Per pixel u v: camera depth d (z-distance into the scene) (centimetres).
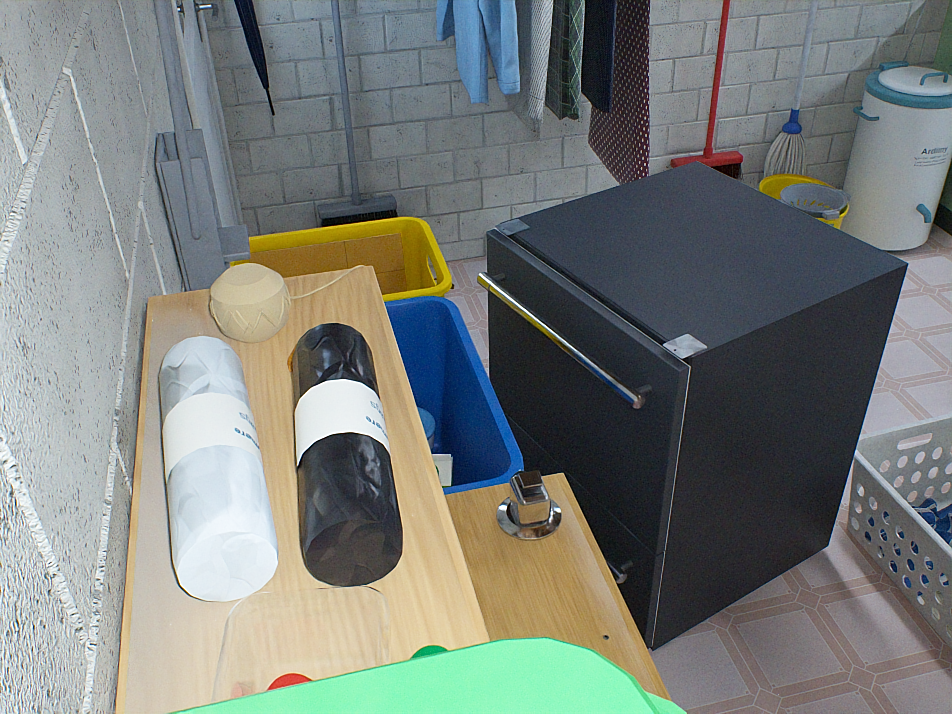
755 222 195.0
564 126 328.0
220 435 62.2
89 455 57.6
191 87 177.5
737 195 205.5
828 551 228.0
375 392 68.6
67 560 49.2
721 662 202.8
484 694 27.1
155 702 52.9
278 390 76.4
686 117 338.1
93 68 81.5
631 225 195.1
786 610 213.8
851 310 177.0
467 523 120.1
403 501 65.6
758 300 170.3
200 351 70.2
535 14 245.1
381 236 195.3
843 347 182.3
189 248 119.3
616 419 177.3
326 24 288.7
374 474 59.5
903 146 319.0
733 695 196.1
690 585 197.0
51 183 59.3
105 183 78.2
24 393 46.5
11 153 51.2
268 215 319.8
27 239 51.6
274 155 308.5
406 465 68.7
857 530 228.4
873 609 213.4
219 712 26.8
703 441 171.4
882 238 339.4
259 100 296.8
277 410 74.3
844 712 192.3
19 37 57.3
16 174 51.6
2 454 42.7
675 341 159.9
